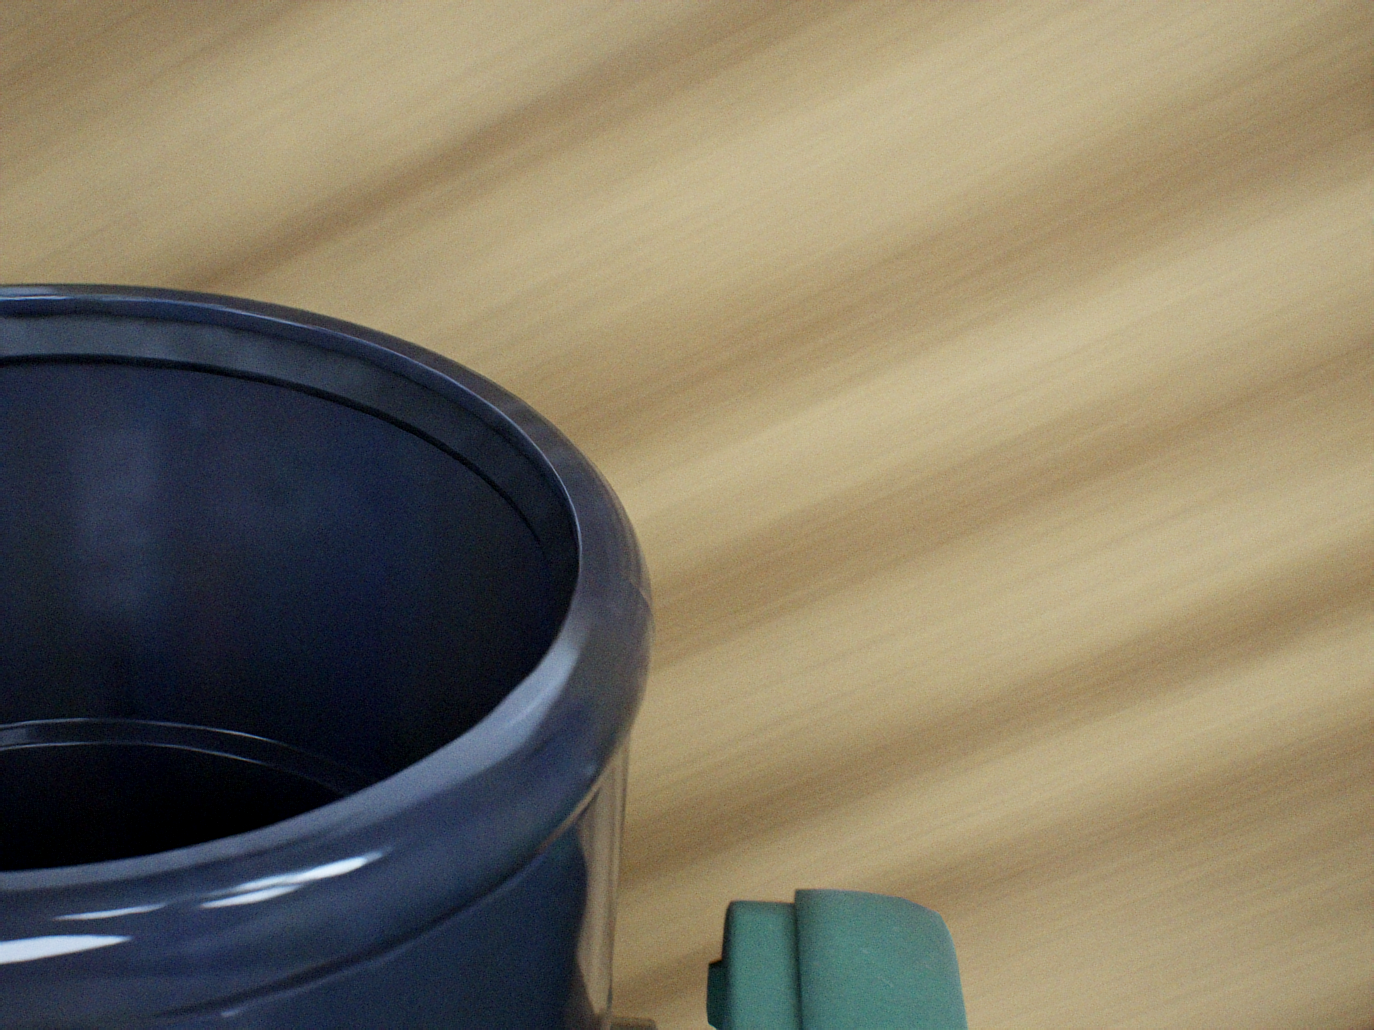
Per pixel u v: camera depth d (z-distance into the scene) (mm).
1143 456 225
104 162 212
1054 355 220
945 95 206
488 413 131
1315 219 211
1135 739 243
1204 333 218
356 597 144
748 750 246
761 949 120
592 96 207
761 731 244
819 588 234
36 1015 95
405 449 137
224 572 147
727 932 122
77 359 140
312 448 141
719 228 214
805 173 211
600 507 123
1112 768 245
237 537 146
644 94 207
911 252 214
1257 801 247
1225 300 216
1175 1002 262
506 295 218
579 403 224
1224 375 220
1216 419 223
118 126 211
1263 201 211
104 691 152
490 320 220
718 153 210
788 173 211
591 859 115
